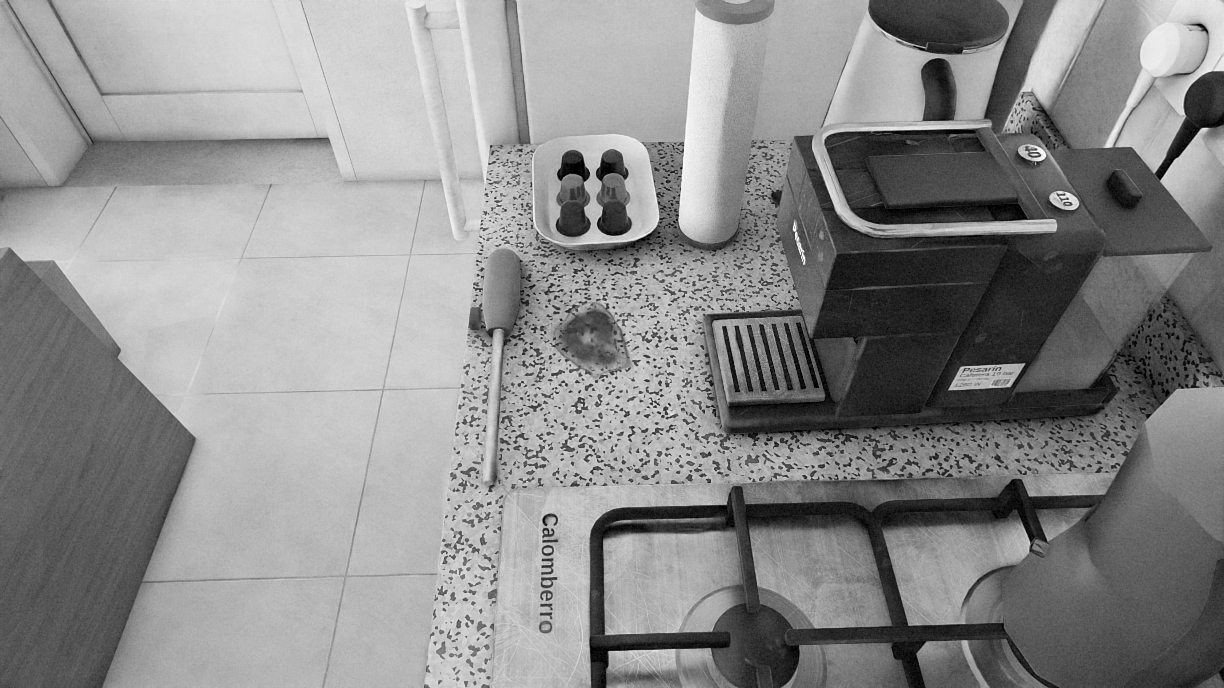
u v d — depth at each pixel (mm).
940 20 656
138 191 2276
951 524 593
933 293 526
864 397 615
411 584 1508
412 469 1673
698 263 785
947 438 650
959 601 554
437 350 1887
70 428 1372
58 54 2195
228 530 1581
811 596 556
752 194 855
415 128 2177
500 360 684
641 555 576
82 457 1392
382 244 2130
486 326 709
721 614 544
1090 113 774
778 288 762
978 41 644
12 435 1252
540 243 803
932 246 495
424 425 1747
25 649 1235
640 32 839
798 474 627
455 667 530
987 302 539
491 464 614
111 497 1452
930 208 519
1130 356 707
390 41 1979
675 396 678
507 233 813
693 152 720
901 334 558
